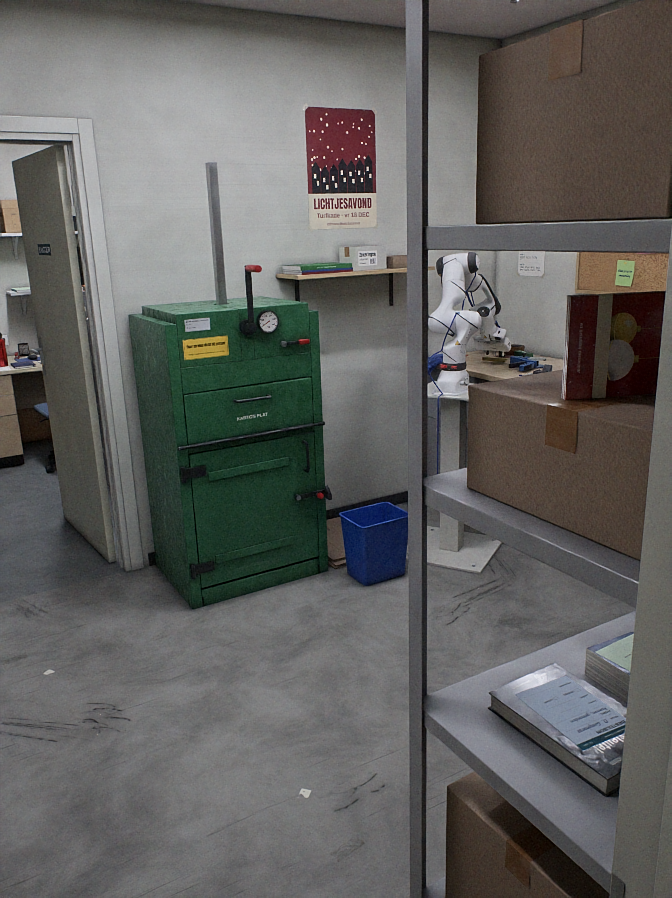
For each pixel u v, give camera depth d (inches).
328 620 129.03
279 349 130.90
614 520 32.85
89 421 145.94
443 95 161.77
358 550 139.43
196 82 135.33
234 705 106.82
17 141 124.98
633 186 29.47
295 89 144.90
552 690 46.18
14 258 233.58
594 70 30.19
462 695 47.97
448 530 152.52
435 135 163.10
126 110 130.53
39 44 121.62
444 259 145.76
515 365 156.00
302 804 88.04
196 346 123.13
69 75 124.83
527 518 37.17
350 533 140.69
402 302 168.94
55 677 115.09
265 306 127.82
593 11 144.58
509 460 38.14
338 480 171.51
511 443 37.79
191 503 129.30
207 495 130.44
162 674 114.92
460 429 145.92
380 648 119.95
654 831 24.20
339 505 173.30
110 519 151.90
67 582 146.53
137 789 91.32
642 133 28.71
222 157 140.86
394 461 178.40
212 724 102.87
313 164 150.34
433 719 45.84
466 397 138.72
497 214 36.69
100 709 106.96
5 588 144.91
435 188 166.28
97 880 78.64
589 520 34.13
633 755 24.43
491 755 42.49
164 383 125.28
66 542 165.68
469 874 48.07
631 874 25.44
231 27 136.17
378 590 139.03
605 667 47.90
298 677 112.96
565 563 33.66
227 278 146.90
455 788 48.20
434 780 91.12
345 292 160.95
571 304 34.48
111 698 109.41
